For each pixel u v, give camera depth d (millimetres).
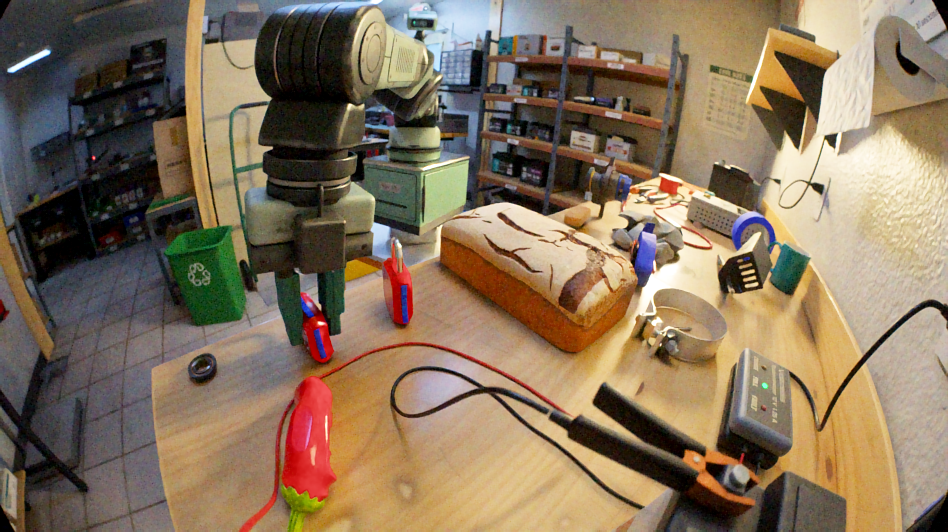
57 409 459
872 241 205
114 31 1139
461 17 2881
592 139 2065
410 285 307
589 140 2083
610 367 291
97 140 1638
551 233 360
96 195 1836
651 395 256
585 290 288
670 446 90
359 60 156
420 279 413
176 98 2292
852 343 193
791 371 253
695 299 366
